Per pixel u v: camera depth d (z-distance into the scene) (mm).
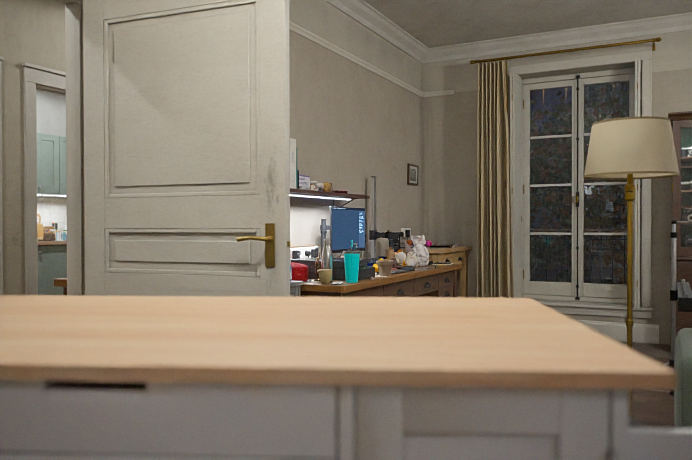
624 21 5699
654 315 5713
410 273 4353
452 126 6551
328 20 4856
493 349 790
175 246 2621
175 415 714
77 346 817
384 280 3949
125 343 837
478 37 6182
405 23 5747
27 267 4505
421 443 702
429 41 6312
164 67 2631
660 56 5669
